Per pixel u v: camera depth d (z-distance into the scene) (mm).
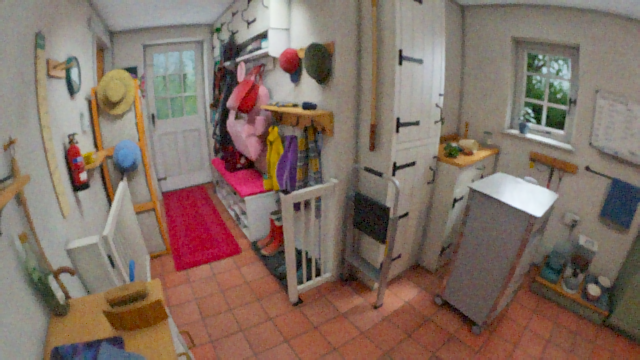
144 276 1484
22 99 493
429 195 1735
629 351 523
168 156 3193
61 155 871
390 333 1341
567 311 1142
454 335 1254
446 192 1640
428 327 1348
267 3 1522
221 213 2781
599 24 881
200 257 2016
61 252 691
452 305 1490
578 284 1167
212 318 1431
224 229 2455
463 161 1554
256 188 2197
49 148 723
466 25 1888
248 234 2362
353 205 1607
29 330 308
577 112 1273
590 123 1193
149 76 2740
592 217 1257
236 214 2658
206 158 3510
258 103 1979
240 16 1966
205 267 1910
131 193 1738
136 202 1779
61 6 704
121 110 1499
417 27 1217
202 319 1414
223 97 2543
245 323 1421
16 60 412
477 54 1895
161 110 2981
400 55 1197
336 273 1807
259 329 1385
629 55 742
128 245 1318
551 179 1563
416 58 1271
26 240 396
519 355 983
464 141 1721
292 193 1366
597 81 1059
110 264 919
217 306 1534
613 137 1031
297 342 1305
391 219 1302
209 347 1217
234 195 2508
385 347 1248
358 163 1601
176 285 1677
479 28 1794
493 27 1681
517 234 996
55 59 762
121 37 2213
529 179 1261
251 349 1240
